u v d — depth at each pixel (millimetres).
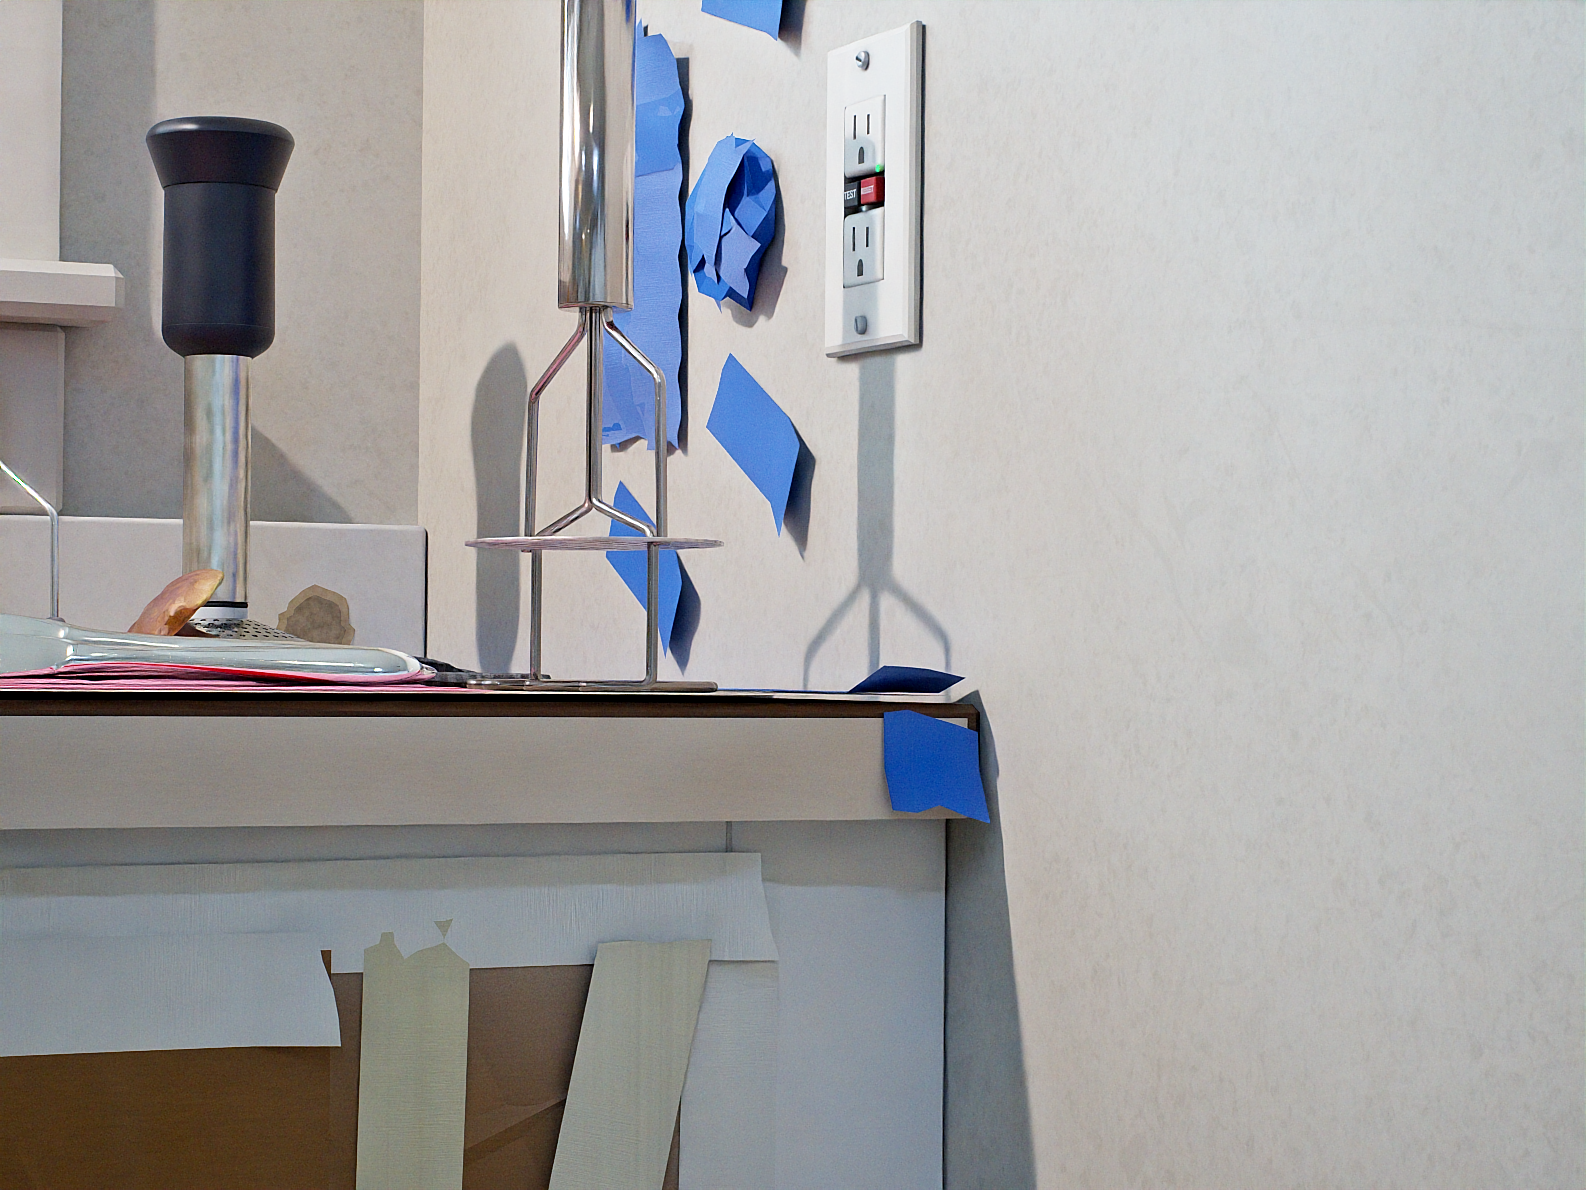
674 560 1450
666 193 1455
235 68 1708
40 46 1649
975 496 1219
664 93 1458
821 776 1181
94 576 1658
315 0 1726
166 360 1692
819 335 1334
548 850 1167
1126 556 1126
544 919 1163
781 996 1202
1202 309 1087
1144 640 1115
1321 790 1024
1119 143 1134
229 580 1536
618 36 1249
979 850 1212
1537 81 938
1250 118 1064
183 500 1544
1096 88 1148
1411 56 990
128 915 1105
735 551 1400
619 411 1494
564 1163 1159
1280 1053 1041
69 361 1672
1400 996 987
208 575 1447
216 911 1117
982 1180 1206
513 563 1624
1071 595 1157
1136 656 1119
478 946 1153
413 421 1744
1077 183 1159
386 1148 1139
